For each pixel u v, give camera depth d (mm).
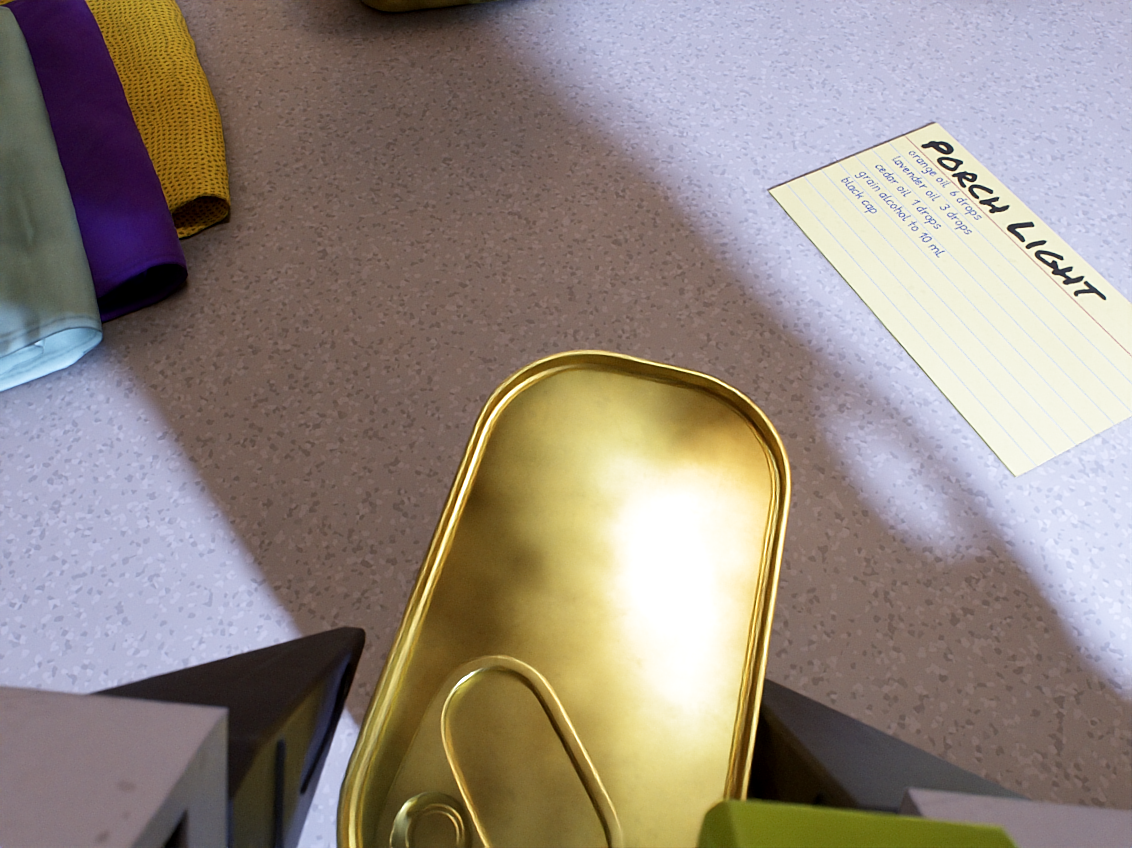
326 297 258
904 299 251
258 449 231
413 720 118
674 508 133
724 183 278
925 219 267
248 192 281
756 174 280
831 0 327
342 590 210
